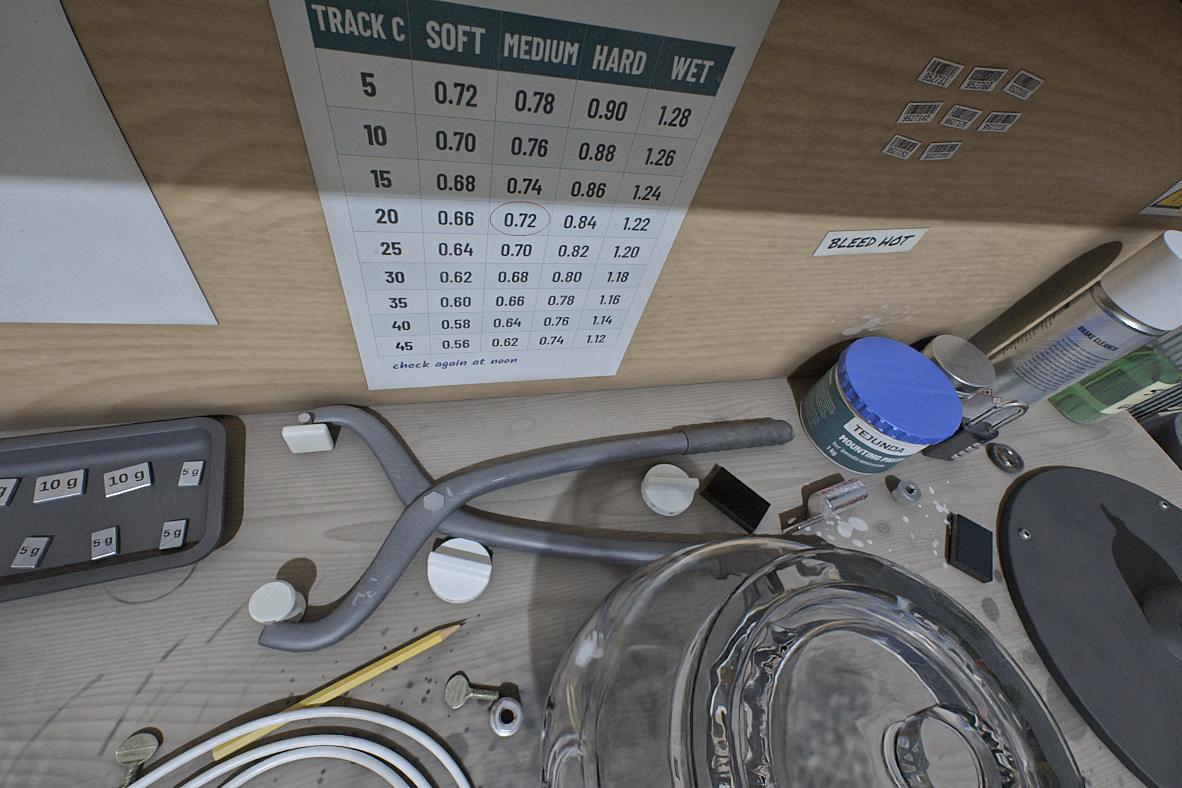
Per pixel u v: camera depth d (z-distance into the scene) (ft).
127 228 0.797
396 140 0.773
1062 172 1.173
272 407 1.264
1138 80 0.993
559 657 1.124
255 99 0.688
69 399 1.088
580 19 0.691
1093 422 1.985
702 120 0.858
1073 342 1.492
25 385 1.028
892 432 1.389
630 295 1.202
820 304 1.414
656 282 1.186
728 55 0.776
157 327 0.976
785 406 1.685
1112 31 0.889
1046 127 1.046
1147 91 1.022
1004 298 1.615
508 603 1.163
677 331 1.373
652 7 0.698
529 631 1.140
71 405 1.105
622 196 0.955
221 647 1.002
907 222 1.200
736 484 1.436
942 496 1.616
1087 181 1.220
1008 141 1.055
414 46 0.675
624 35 0.720
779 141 0.930
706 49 0.761
